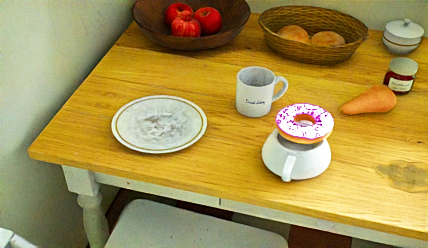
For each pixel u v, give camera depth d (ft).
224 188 3.321
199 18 4.535
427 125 3.816
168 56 4.447
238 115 3.869
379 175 3.428
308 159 3.216
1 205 3.728
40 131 4.028
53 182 4.426
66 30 4.070
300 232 5.991
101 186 5.504
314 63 4.348
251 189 3.318
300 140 3.205
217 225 4.239
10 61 3.449
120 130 3.642
